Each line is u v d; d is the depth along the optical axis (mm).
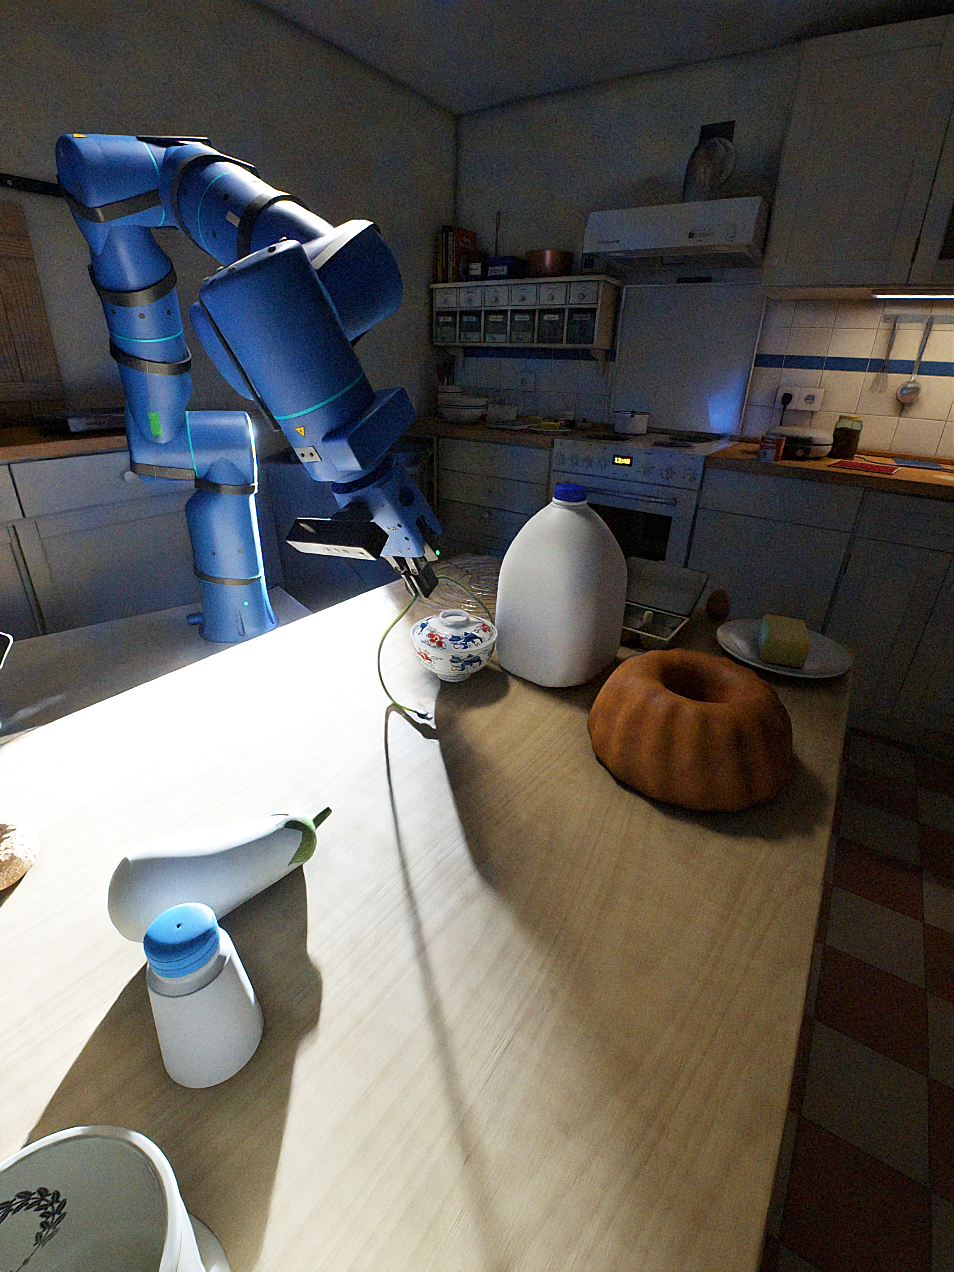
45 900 443
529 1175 298
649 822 547
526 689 766
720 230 1804
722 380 2352
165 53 1596
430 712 709
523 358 2836
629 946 427
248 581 1086
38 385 1552
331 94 2066
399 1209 284
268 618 1149
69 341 1612
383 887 469
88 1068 336
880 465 1864
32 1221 230
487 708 721
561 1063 351
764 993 394
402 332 2704
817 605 1925
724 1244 273
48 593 1395
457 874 484
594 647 746
